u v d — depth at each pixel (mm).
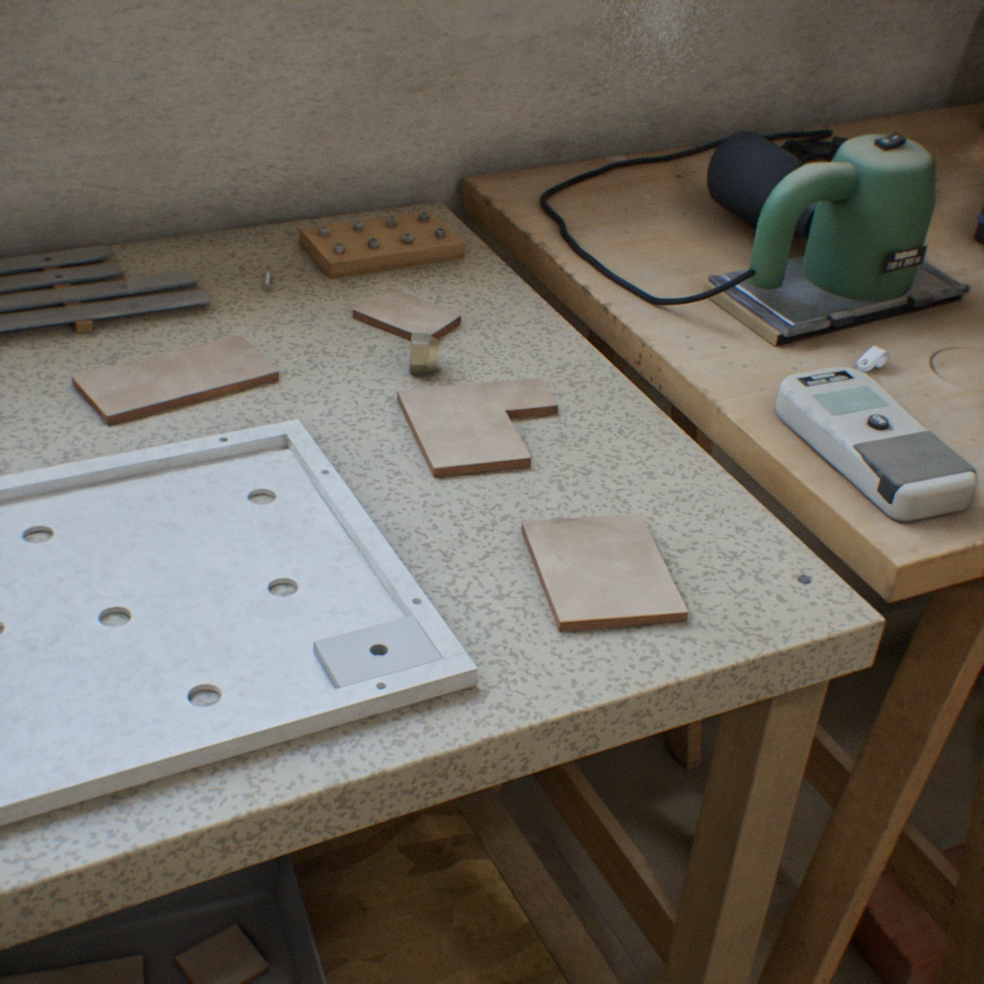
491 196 1315
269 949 1343
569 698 832
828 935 1237
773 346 1134
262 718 784
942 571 945
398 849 1448
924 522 961
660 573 916
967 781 1909
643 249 1253
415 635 846
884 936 1629
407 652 834
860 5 1458
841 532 964
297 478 976
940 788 1895
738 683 877
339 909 1387
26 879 707
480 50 1296
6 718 784
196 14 1168
